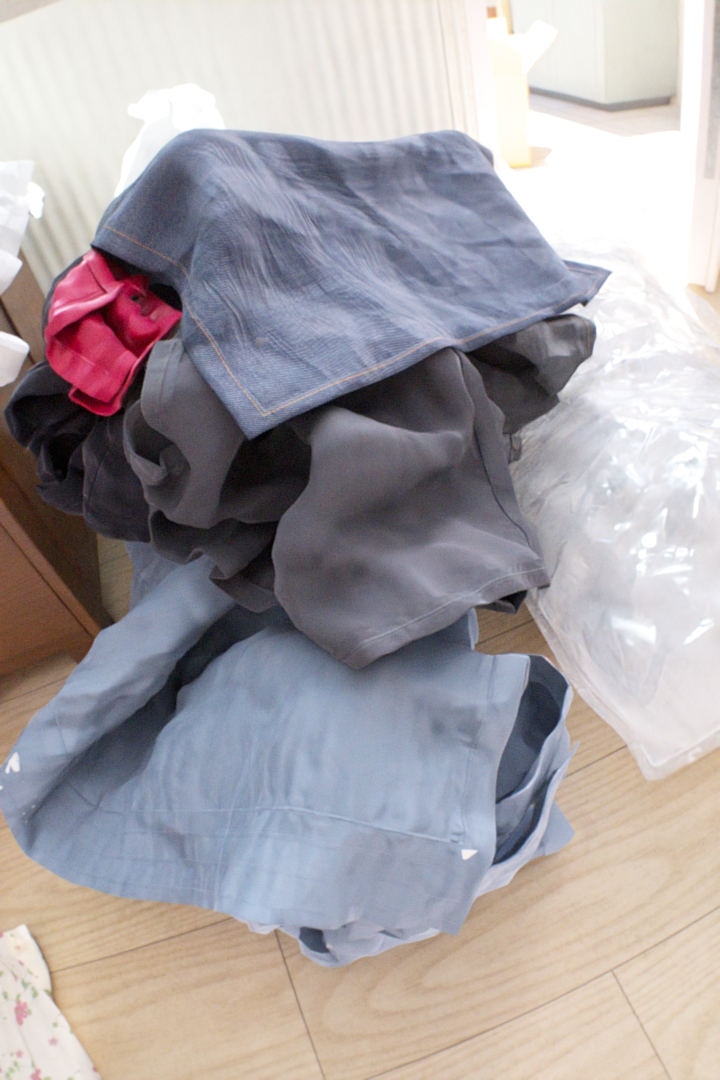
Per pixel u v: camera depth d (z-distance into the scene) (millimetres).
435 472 501
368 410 511
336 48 991
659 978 471
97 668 515
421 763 418
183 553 485
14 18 849
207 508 429
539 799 515
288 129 1073
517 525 548
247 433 387
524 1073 440
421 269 572
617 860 552
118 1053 491
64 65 856
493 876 439
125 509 565
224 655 546
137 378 527
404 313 495
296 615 418
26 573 677
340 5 940
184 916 581
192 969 544
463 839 388
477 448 554
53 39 821
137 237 462
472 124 1292
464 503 540
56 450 607
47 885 618
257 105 1022
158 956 555
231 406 389
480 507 545
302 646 483
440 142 663
